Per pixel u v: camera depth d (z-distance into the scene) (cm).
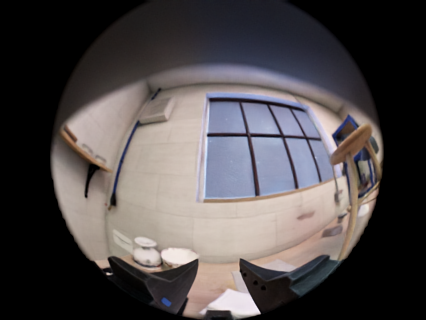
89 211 22.1
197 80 105.1
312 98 103.7
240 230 42.1
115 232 33.1
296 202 46.0
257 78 99.6
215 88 102.4
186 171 58.1
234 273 21.7
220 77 102.4
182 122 77.0
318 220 36.4
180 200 50.1
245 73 95.8
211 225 43.9
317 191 46.8
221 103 102.9
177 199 50.3
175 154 63.5
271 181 63.2
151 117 73.5
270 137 80.7
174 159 61.8
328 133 73.2
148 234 38.7
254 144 77.5
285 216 43.1
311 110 92.8
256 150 75.0
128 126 78.9
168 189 52.8
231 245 38.1
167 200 49.8
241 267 5.3
